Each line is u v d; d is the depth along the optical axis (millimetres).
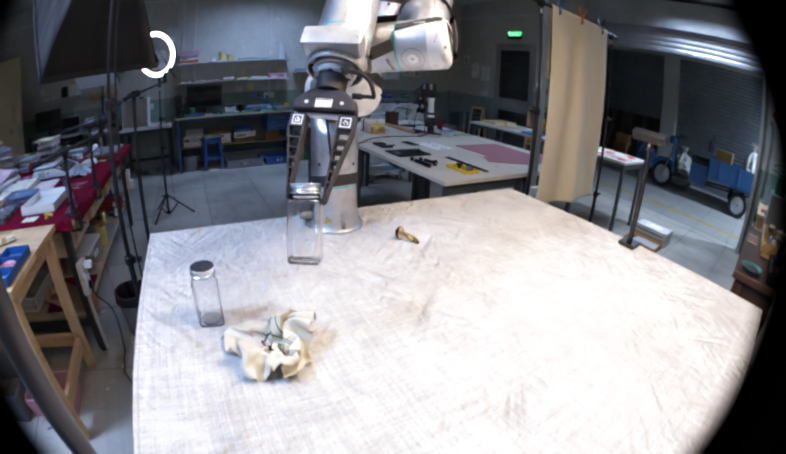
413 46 629
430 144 3038
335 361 543
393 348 578
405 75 6703
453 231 1044
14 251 893
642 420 362
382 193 4290
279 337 564
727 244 2948
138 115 4701
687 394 376
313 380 499
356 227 1029
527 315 658
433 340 598
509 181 2278
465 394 476
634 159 3280
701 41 2769
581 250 929
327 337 598
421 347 581
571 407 424
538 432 391
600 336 573
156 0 4347
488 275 810
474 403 457
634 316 617
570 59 1722
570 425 392
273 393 466
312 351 562
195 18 4767
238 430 392
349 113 557
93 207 1831
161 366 477
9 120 3256
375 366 536
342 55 547
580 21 1678
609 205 4217
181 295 672
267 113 5179
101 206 2718
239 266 806
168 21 4580
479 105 6893
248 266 809
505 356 551
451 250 929
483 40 6468
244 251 877
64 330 1556
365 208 1196
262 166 5305
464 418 432
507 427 408
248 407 434
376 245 945
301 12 5496
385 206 1221
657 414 362
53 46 771
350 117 552
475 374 515
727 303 587
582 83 1788
